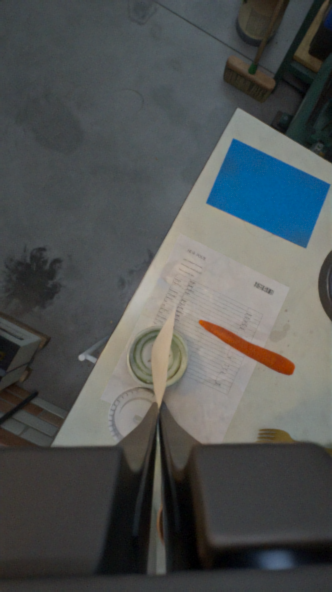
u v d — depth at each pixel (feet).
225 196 1.261
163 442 0.278
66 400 3.994
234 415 1.238
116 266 4.137
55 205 4.091
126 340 1.207
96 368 1.191
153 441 0.288
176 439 0.265
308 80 4.028
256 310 1.264
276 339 1.270
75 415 1.175
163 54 4.337
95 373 1.190
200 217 1.260
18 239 4.022
